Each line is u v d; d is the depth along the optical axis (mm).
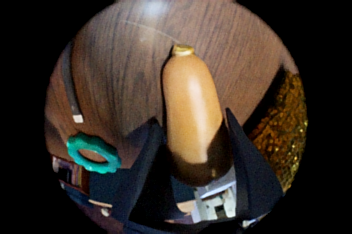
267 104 136
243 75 97
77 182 759
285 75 95
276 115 101
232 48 76
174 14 52
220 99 114
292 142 69
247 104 129
